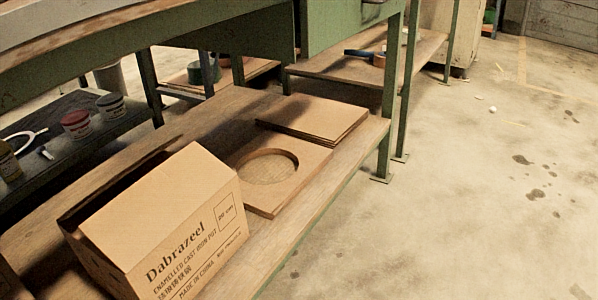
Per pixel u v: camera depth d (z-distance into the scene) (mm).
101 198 619
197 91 1753
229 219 701
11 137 1260
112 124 1345
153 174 602
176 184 611
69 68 257
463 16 2095
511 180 1419
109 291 623
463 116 1889
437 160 1535
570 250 1091
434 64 2589
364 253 1108
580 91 2318
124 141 1659
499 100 2088
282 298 966
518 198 1323
